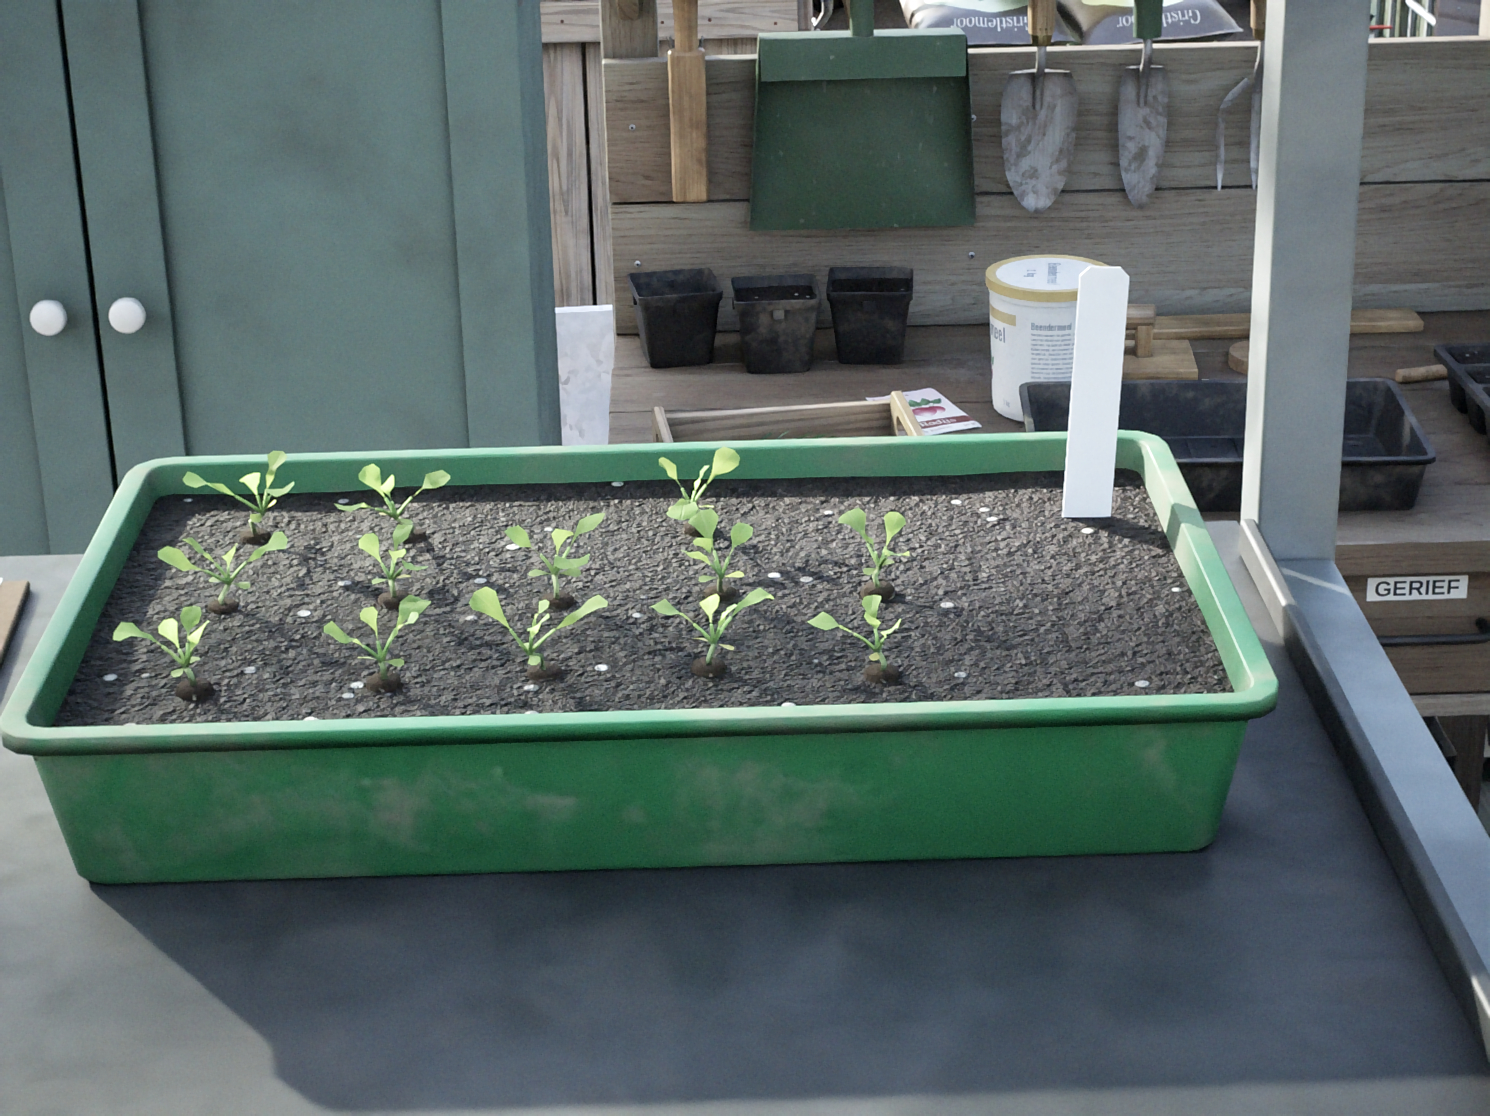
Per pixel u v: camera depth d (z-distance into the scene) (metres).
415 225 2.231
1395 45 2.870
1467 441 2.619
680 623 0.843
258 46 2.171
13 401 2.281
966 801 0.780
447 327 2.265
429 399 2.289
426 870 0.788
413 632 0.840
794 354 2.837
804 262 2.947
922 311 2.972
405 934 0.761
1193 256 2.954
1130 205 2.931
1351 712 0.844
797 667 0.813
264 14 2.162
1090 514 0.915
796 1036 0.709
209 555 0.855
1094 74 2.875
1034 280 2.659
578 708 0.789
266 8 2.160
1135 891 0.774
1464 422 2.667
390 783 0.772
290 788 0.772
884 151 2.882
